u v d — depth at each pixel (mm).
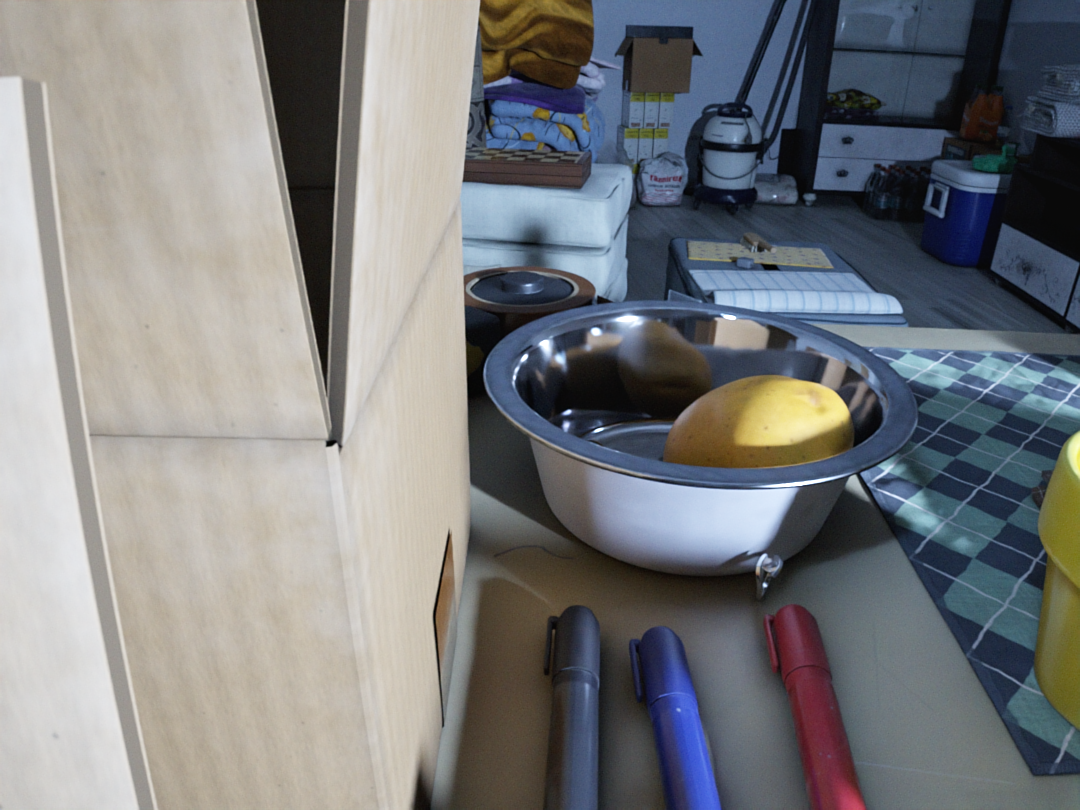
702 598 340
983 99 3875
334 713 156
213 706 156
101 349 115
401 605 189
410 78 141
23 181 54
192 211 101
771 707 285
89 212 101
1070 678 263
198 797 170
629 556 352
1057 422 487
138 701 156
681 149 4590
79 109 93
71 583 63
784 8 4277
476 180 1972
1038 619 323
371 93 109
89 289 109
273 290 108
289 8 292
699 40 4310
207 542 136
